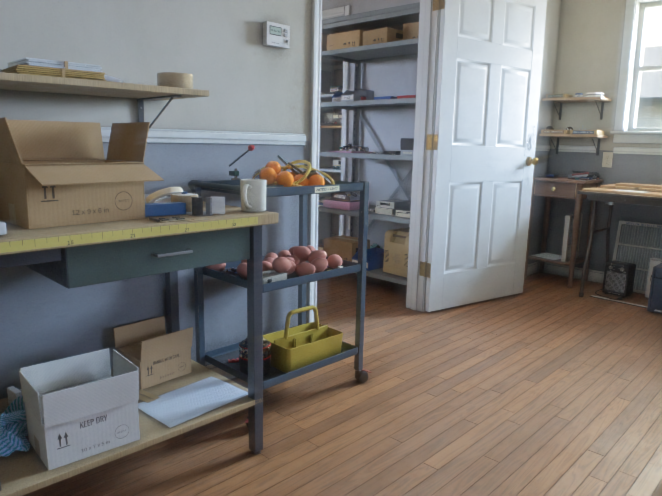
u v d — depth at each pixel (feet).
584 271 12.398
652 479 5.505
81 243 4.052
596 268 13.969
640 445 6.162
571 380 7.929
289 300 8.425
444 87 10.214
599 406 7.121
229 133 7.142
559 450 6.054
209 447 5.986
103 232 4.162
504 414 6.880
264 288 6.201
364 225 7.289
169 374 6.129
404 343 9.326
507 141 11.481
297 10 7.695
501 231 11.851
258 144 7.558
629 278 12.386
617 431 6.477
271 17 7.392
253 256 5.430
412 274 11.200
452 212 10.904
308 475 5.522
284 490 5.267
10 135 3.952
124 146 4.992
